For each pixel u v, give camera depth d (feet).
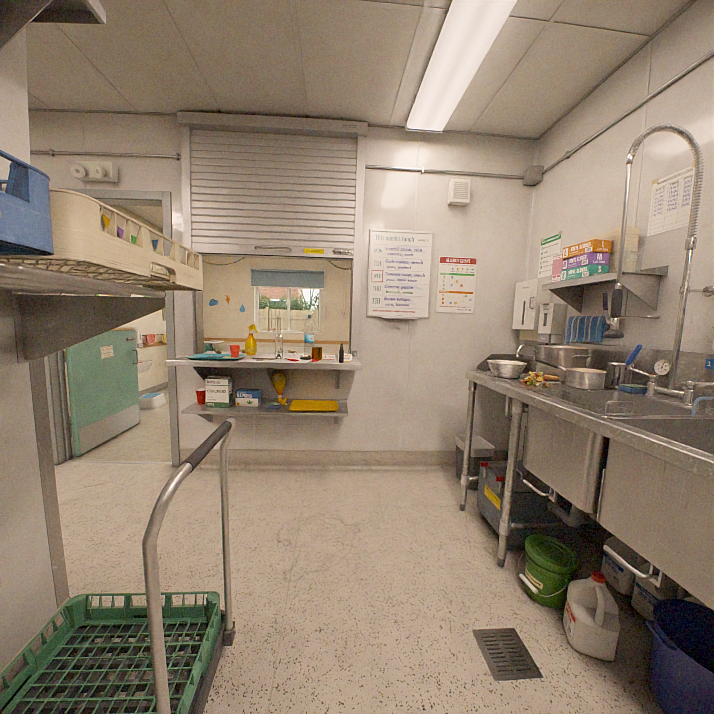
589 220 5.878
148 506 6.160
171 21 4.636
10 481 2.829
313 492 6.924
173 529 5.513
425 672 3.314
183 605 3.298
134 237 13.643
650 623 3.047
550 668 3.358
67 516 5.713
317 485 7.231
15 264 1.607
